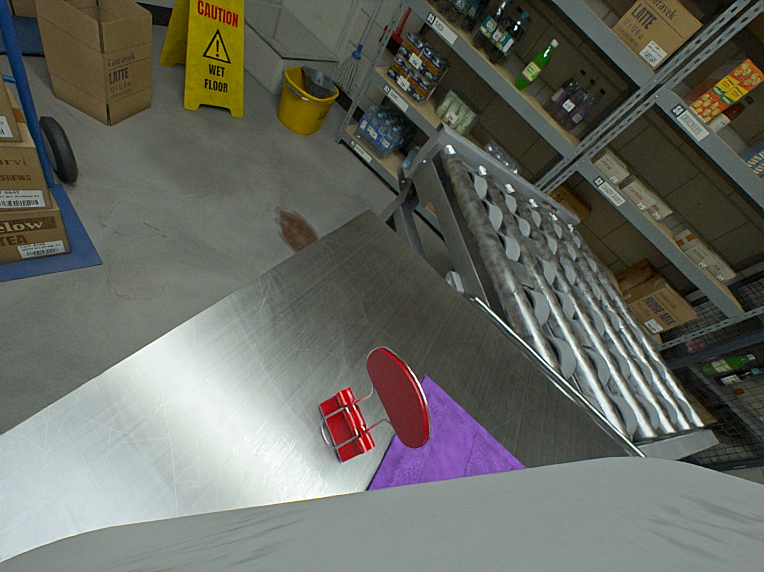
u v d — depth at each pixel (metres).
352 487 0.202
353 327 0.271
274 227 1.481
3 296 0.846
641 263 2.091
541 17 1.765
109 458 0.151
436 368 0.297
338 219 1.761
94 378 0.164
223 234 1.313
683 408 0.956
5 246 0.842
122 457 0.154
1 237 0.817
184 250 1.186
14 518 0.128
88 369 0.858
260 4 2.181
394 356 0.169
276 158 1.761
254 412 0.195
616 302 1.223
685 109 1.368
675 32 1.301
